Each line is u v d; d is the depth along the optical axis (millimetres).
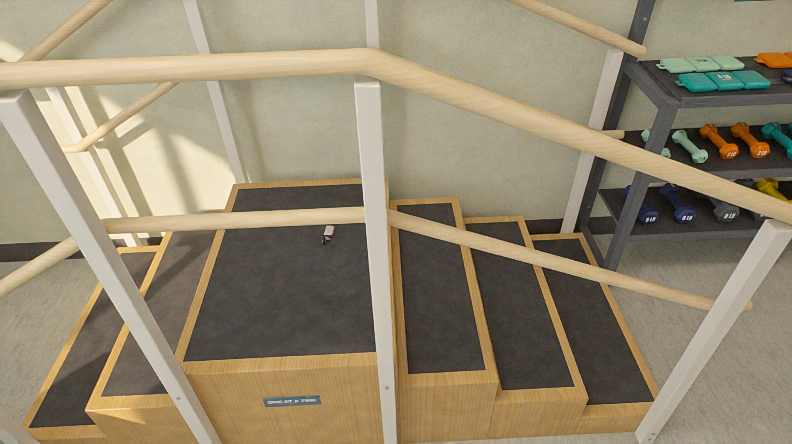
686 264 2172
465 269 1710
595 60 1776
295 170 2031
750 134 1803
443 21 1663
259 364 1313
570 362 1557
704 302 1201
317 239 1671
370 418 1486
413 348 1472
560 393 1478
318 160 2004
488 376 1399
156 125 1871
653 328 1922
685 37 1735
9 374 1835
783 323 1925
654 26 1705
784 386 1726
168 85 1619
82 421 1526
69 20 1513
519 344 1609
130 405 1399
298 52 724
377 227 931
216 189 2077
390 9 1631
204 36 1556
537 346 1601
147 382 1450
